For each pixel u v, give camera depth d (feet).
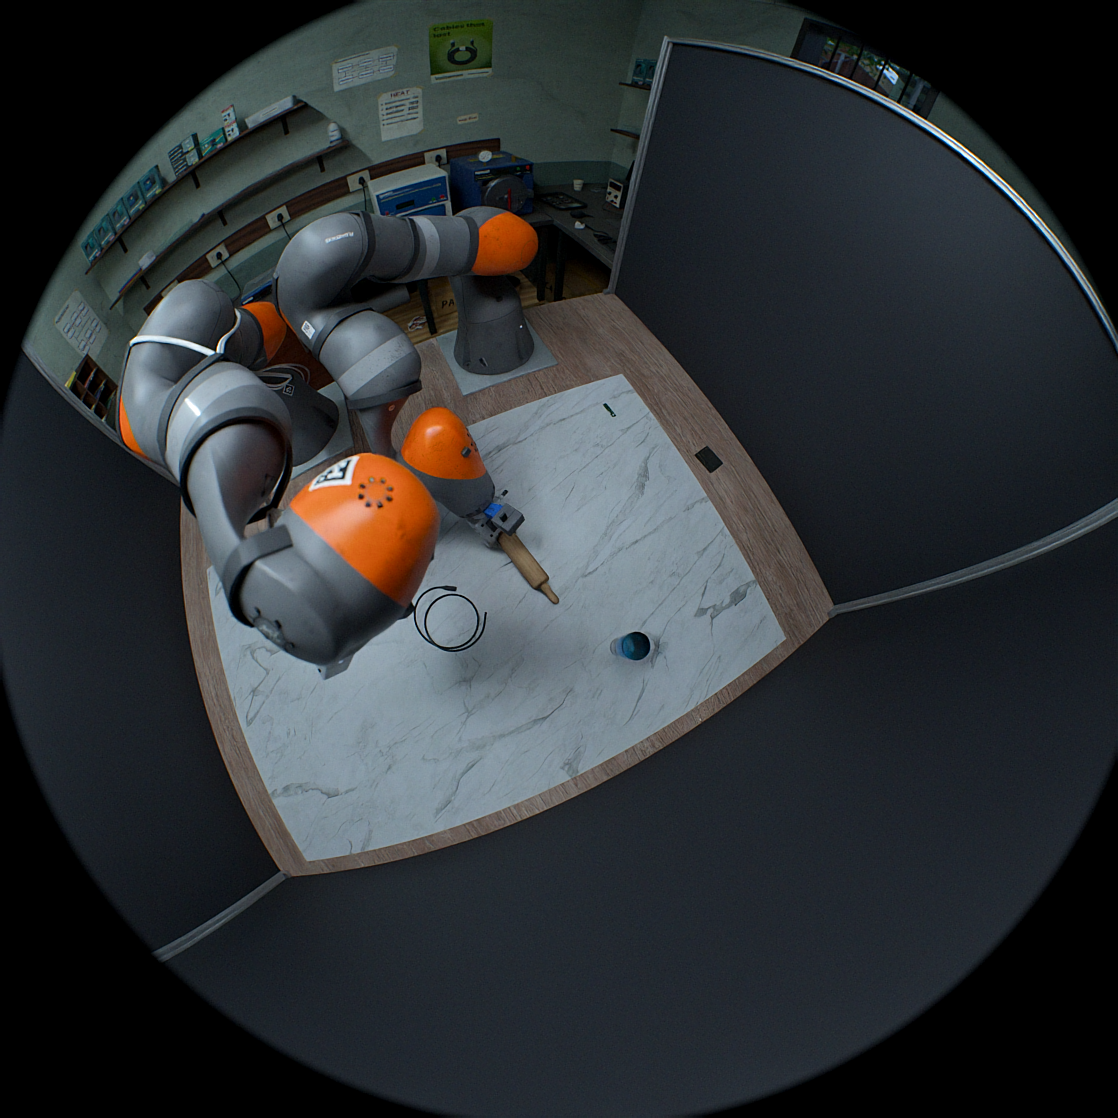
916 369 1.232
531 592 2.477
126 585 1.310
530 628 2.404
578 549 2.600
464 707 2.201
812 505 2.537
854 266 1.220
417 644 2.292
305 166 2.085
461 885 1.304
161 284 1.800
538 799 2.055
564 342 3.217
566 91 2.543
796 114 0.661
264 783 1.761
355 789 1.907
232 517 0.576
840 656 1.873
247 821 1.550
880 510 1.910
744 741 1.698
